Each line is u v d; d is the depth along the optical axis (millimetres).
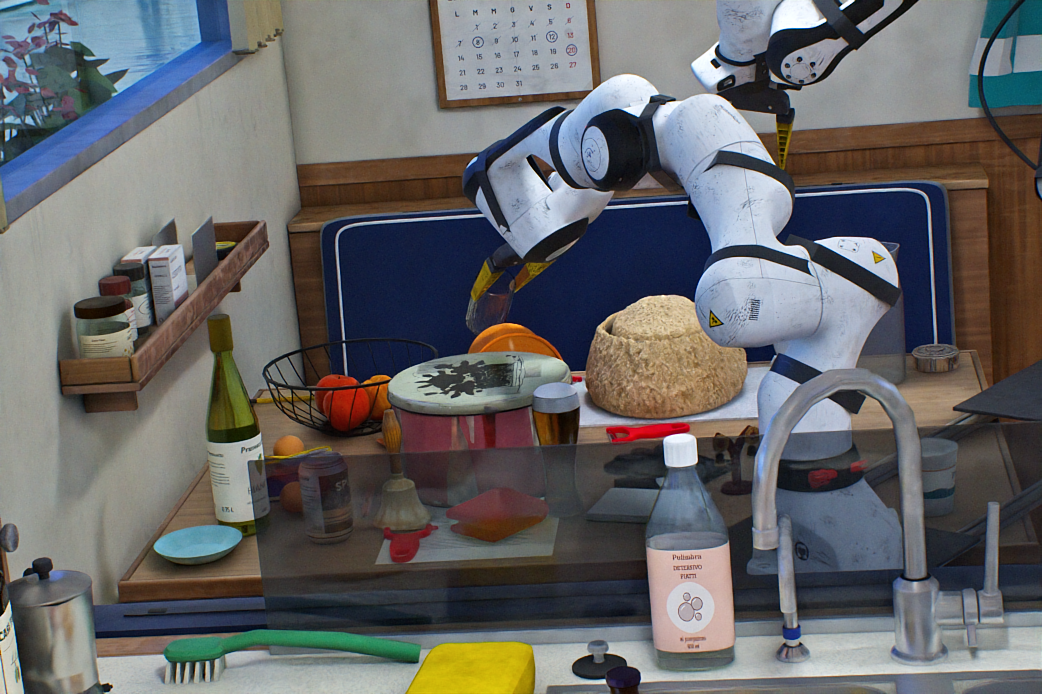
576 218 3267
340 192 4462
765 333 2655
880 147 4317
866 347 4155
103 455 3138
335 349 4282
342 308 4267
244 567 3015
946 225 4127
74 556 2992
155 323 3250
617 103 2966
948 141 4300
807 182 4271
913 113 4296
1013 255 4349
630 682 1976
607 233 4190
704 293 2660
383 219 4244
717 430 3394
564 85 4339
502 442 3129
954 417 3354
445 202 4394
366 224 4244
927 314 4136
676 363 3436
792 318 2657
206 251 3428
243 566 3019
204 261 3413
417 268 4240
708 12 4287
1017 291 4367
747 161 2753
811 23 3315
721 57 3457
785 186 2754
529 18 4312
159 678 2224
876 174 4284
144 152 3419
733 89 3536
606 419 3483
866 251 2705
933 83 4277
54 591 2052
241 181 4007
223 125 3903
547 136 3098
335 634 2199
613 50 4326
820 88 4303
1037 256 4345
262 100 4203
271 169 4242
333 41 4381
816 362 2711
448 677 2047
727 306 2636
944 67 4267
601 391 3498
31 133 3366
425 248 4234
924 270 4129
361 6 4357
